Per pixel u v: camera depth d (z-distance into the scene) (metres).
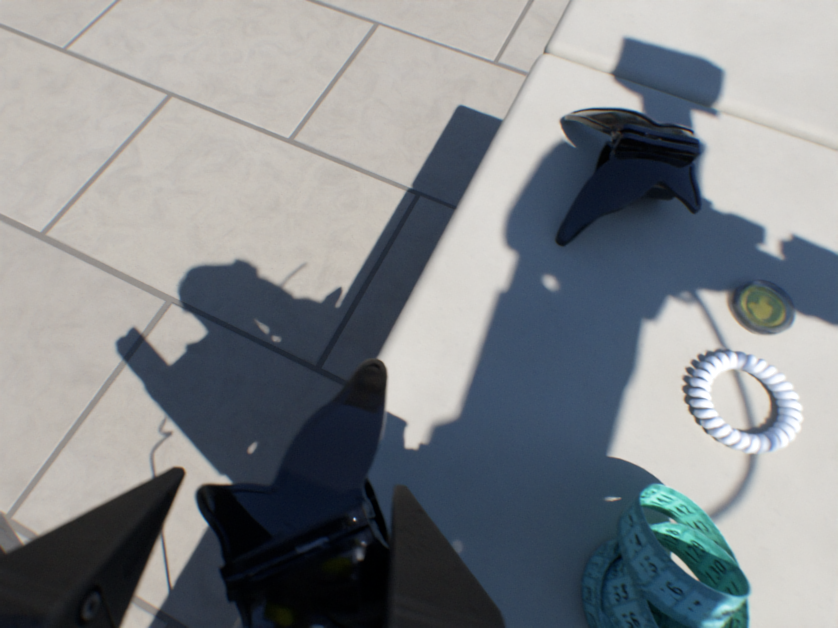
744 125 0.312
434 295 0.262
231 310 0.820
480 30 1.096
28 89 1.009
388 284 0.842
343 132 0.974
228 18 1.102
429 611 0.103
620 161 0.258
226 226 0.884
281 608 0.134
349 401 0.161
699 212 0.285
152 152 0.949
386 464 0.227
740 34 0.345
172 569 0.666
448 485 0.224
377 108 1.001
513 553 0.213
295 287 0.838
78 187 0.915
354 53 1.065
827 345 0.253
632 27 0.346
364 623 0.136
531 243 0.275
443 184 0.928
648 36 0.343
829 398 0.242
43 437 0.735
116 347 0.792
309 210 0.900
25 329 0.802
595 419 0.237
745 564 0.213
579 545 0.215
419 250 0.869
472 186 0.292
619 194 0.256
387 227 0.888
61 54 1.050
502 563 0.212
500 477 0.226
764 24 0.350
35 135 0.962
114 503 0.128
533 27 1.102
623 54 0.336
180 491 0.706
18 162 0.935
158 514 0.134
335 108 0.999
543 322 0.256
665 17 0.351
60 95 1.004
